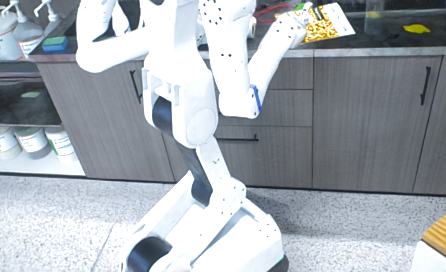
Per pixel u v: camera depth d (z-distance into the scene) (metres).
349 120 1.892
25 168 2.574
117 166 2.359
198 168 1.553
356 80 1.759
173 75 1.269
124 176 2.403
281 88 1.848
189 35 1.247
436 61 1.646
